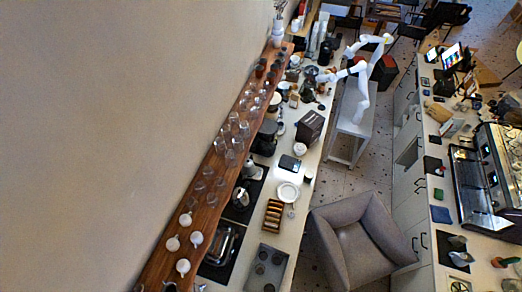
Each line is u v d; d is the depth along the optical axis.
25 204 0.573
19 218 0.569
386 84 4.159
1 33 0.453
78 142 0.663
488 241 1.965
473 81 2.709
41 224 0.624
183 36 0.996
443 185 2.252
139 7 0.741
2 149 0.502
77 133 0.653
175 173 1.238
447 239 1.967
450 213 2.097
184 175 1.342
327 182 3.261
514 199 1.647
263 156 2.423
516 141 1.935
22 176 0.551
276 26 2.087
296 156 2.426
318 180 3.278
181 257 1.204
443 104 2.869
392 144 3.635
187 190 1.414
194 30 1.061
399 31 4.632
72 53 0.585
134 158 0.904
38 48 0.515
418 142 2.738
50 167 0.607
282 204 2.111
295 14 3.070
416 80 3.288
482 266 1.858
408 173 2.781
